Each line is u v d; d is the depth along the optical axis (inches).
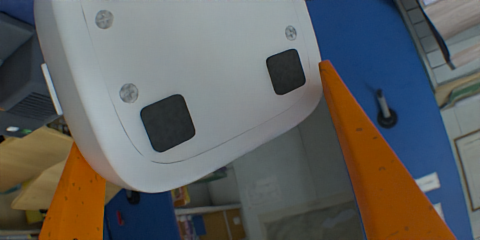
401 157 60.66
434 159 58.10
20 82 18.57
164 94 3.65
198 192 110.45
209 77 3.93
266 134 4.37
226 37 4.02
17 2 17.00
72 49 3.11
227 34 4.02
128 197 80.24
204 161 3.94
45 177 45.40
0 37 17.64
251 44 4.20
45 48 3.81
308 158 108.62
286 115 4.53
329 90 4.04
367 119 3.59
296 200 107.69
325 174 105.71
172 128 3.66
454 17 50.54
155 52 3.57
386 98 63.56
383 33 65.69
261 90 4.31
